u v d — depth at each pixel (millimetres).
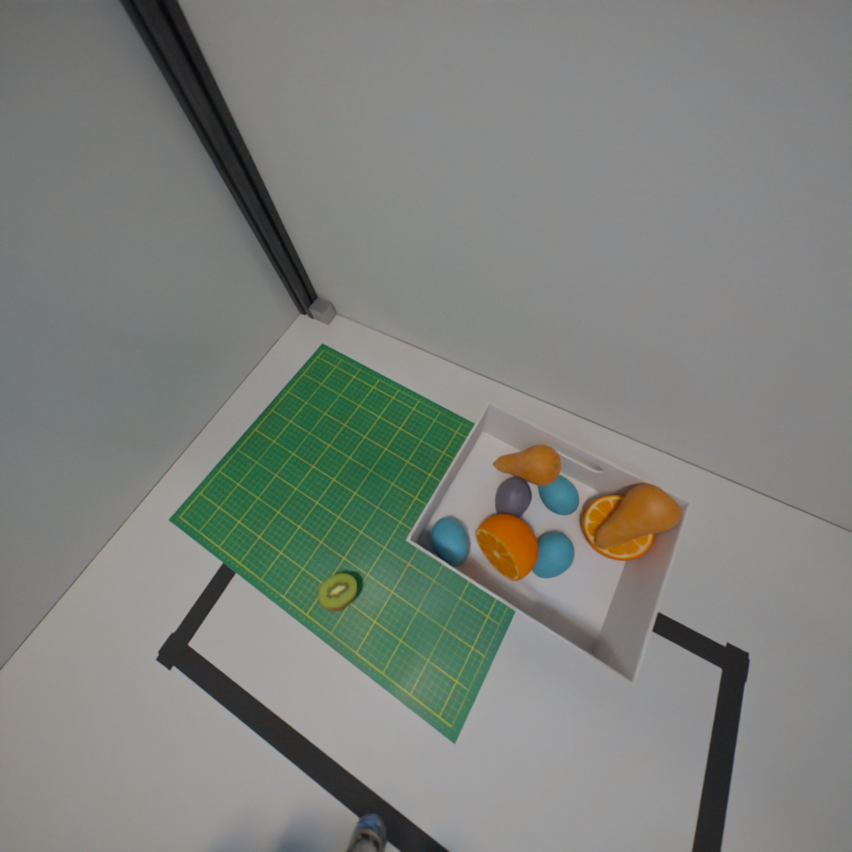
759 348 370
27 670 516
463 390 679
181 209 471
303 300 708
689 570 539
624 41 233
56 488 480
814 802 431
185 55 383
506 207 372
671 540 454
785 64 210
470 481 600
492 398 670
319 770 459
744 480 575
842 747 451
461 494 592
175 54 369
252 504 601
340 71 336
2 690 507
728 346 385
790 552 545
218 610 539
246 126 447
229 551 571
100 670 513
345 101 358
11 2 291
